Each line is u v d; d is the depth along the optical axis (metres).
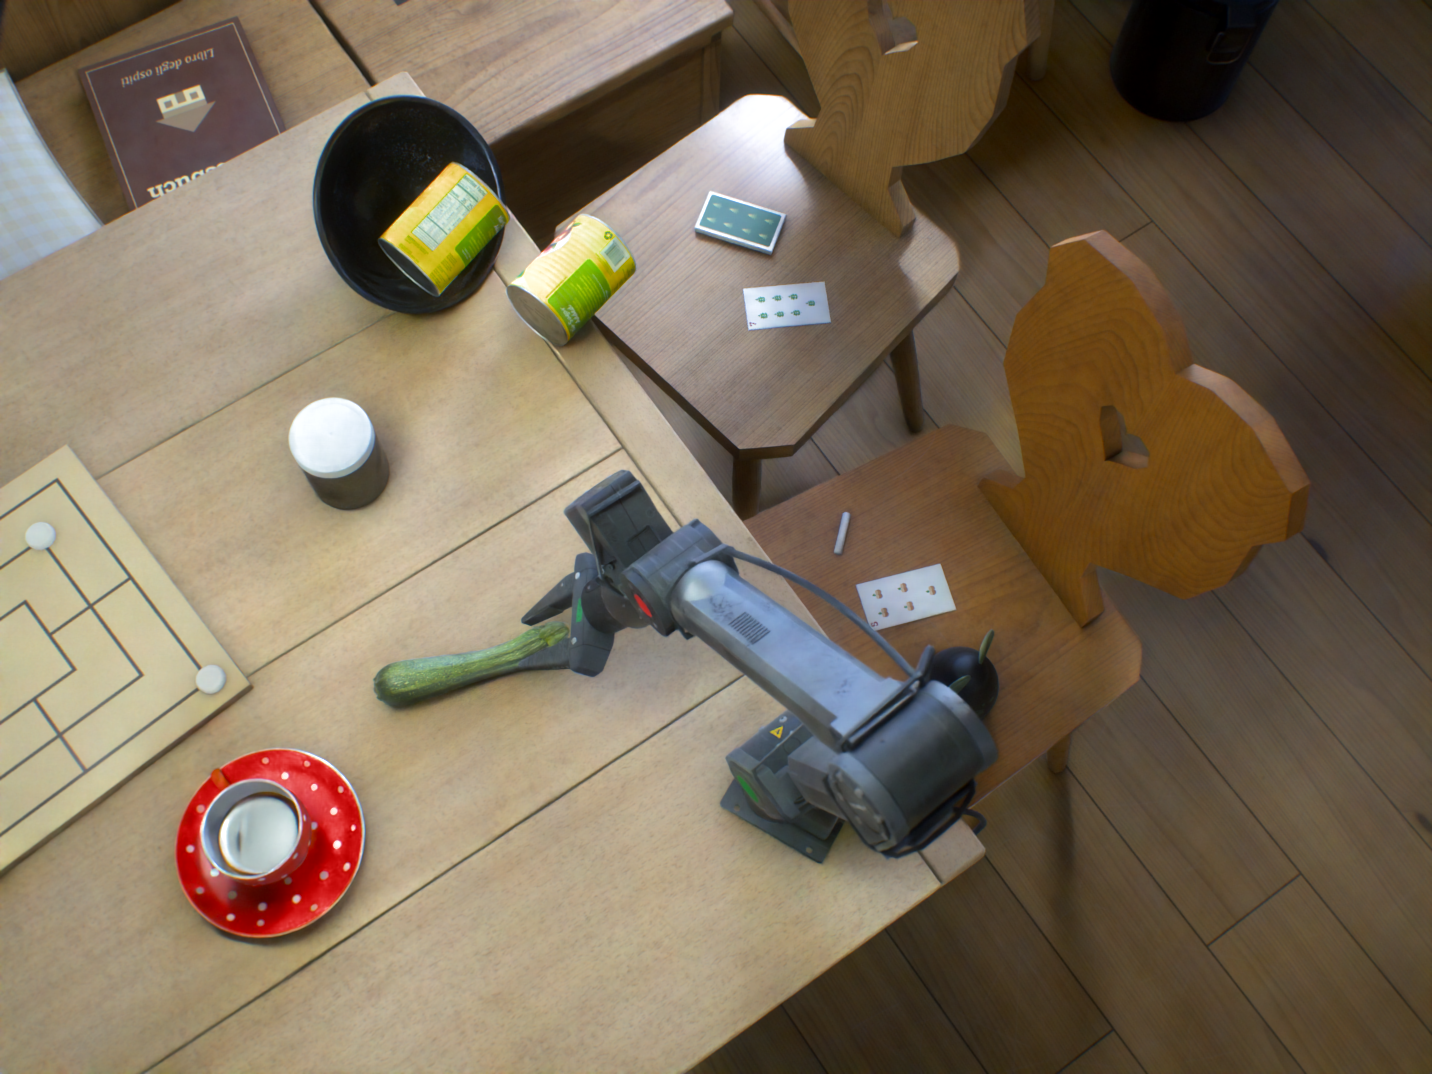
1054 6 2.542
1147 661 2.122
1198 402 1.330
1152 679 2.112
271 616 1.330
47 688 1.290
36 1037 1.198
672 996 1.218
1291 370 2.296
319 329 1.436
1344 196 2.413
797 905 1.246
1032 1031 1.937
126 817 1.263
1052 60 2.501
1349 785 2.062
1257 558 2.182
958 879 2.006
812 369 1.766
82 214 1.747
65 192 1.758
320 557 1.351
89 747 1.272
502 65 1.918
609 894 1.247
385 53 1.921
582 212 1.839
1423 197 2.415
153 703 1.287
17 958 1.220
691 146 1.878
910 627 1.652
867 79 1.701
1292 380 2.290
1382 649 2.135
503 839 1.262
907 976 1.959
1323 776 2.066
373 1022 1.207
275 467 1.382
